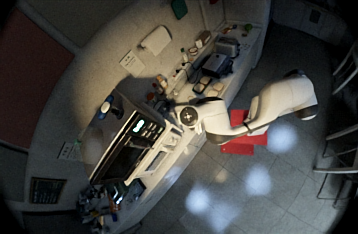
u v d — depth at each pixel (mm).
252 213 1052
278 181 1089
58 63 437
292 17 1585
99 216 929
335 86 1014
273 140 1330
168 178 1179
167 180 1196
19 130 342
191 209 1381
